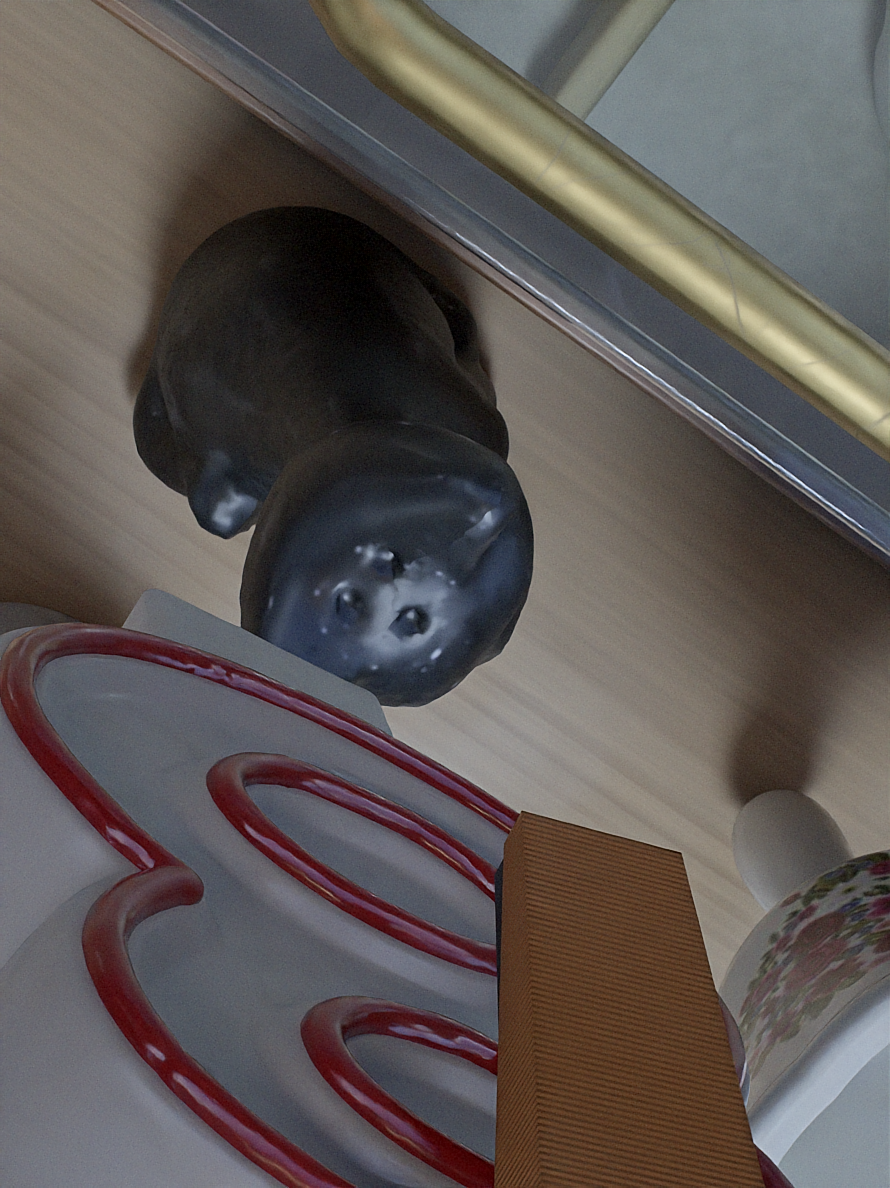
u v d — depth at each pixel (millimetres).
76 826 128
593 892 118
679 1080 109
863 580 420
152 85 383
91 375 396
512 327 401
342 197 392
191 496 366
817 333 246
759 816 409
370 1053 124
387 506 295
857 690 426
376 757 162
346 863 147
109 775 139
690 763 426
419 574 298
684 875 121
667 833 430
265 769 147
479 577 301
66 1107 109
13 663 138
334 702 172
